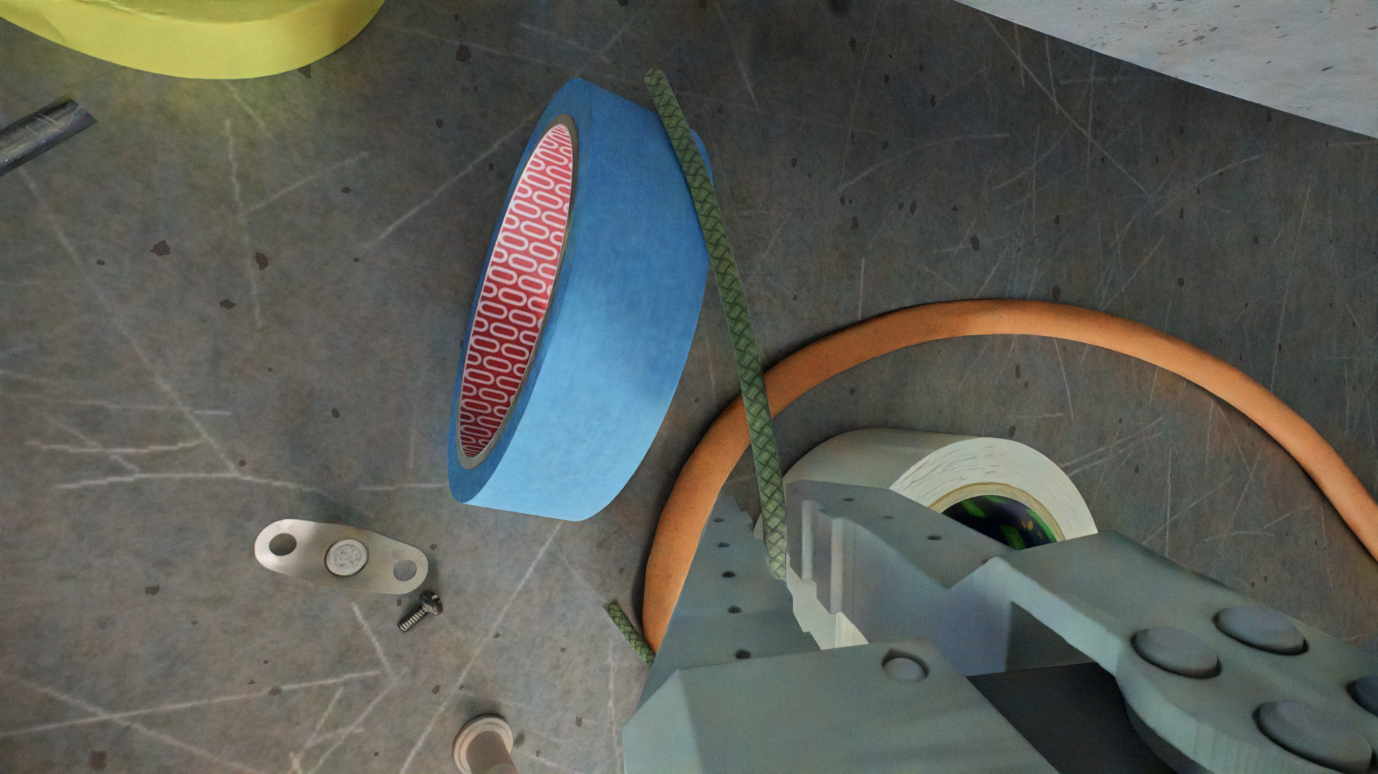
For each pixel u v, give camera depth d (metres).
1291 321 0.386
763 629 0.091
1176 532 0.352
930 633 0.101
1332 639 0.071
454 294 0.205
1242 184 0.365
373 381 0.197
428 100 0.201
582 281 0.122
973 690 0.069
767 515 0.127
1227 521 0.368
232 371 0.183
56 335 0.169
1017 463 0.233
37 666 0.170
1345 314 0.405
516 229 0.195
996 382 0.300
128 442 0.175
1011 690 0.075
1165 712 0.064
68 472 0.171
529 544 0.216
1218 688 0.065
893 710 0.067
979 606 0.090
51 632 0.171
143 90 0.175
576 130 0.142
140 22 0.152
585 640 0.225
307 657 0.192
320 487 0.192
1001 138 0.297
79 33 0.160
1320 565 0.401
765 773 0.061
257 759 0.188
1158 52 0.197
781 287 0.253
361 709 0.198
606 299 0.124
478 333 0.198
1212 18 0.182
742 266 0.246
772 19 0.249
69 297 0.170
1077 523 0.245
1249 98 0.224
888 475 0.216
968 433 0.294
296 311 0.189
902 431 0.253
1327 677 0.067
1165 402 0.346
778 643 0.087
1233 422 0.368
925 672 0.073
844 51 0.262
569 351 0.123
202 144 0.180
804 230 0.257
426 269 0.202
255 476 0.186
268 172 0.185
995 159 0.296
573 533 0.222
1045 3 0.176
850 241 0.266
